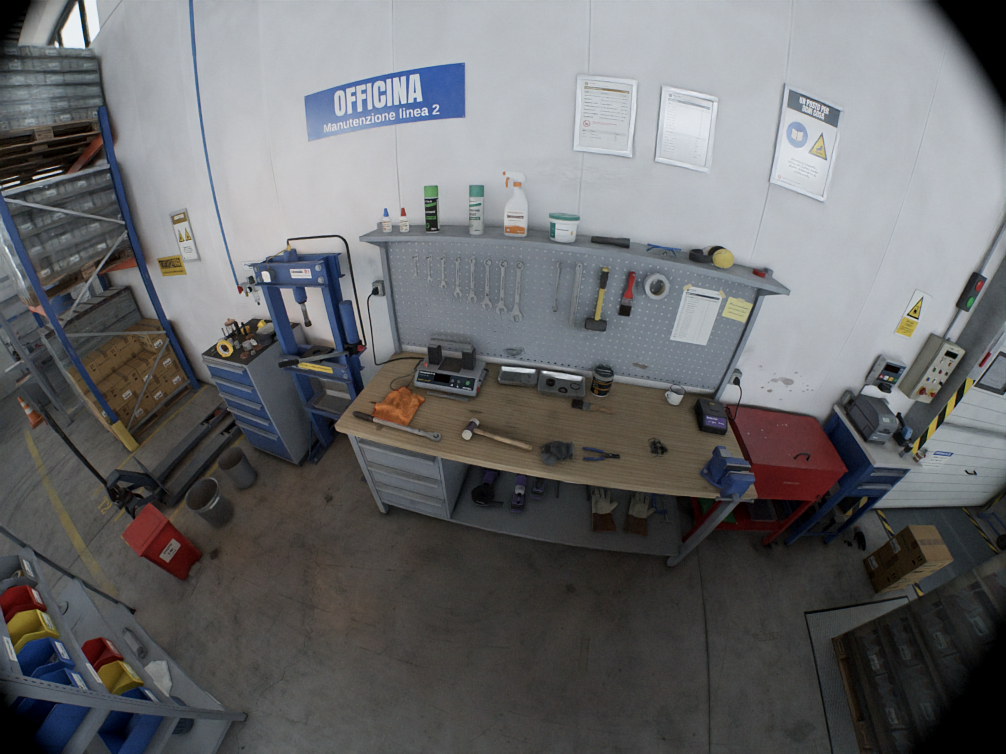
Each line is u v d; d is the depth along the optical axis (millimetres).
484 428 1455
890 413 988
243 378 1743
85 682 317
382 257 1606
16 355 2560
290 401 2082
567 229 1147
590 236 1321
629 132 1032
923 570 772
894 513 1426
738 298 1254
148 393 2409
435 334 1832
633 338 1539
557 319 1593
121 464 1971
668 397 1581
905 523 1311
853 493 1140
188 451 2200
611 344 1592
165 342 2502
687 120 930
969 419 855
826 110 655
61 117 898
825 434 1298
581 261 1394
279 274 1525
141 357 2410
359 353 1746
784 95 704
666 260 1075
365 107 1194
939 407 899
